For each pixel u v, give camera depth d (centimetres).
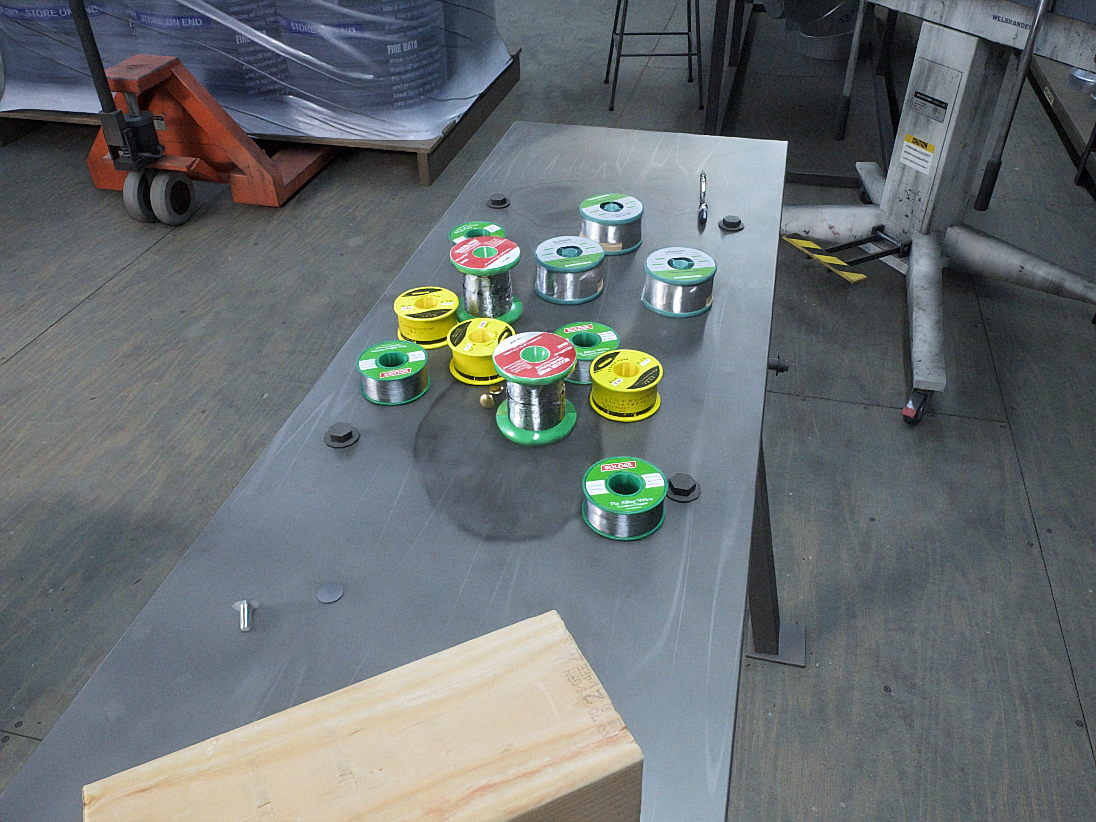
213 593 54.3
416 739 36.4
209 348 233.1
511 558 56.2
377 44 293.6
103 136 292.8
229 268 267.0
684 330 76.8
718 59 291.0
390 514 59.5
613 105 368.6
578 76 405.1
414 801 34.2
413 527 58.5
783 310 244.5
